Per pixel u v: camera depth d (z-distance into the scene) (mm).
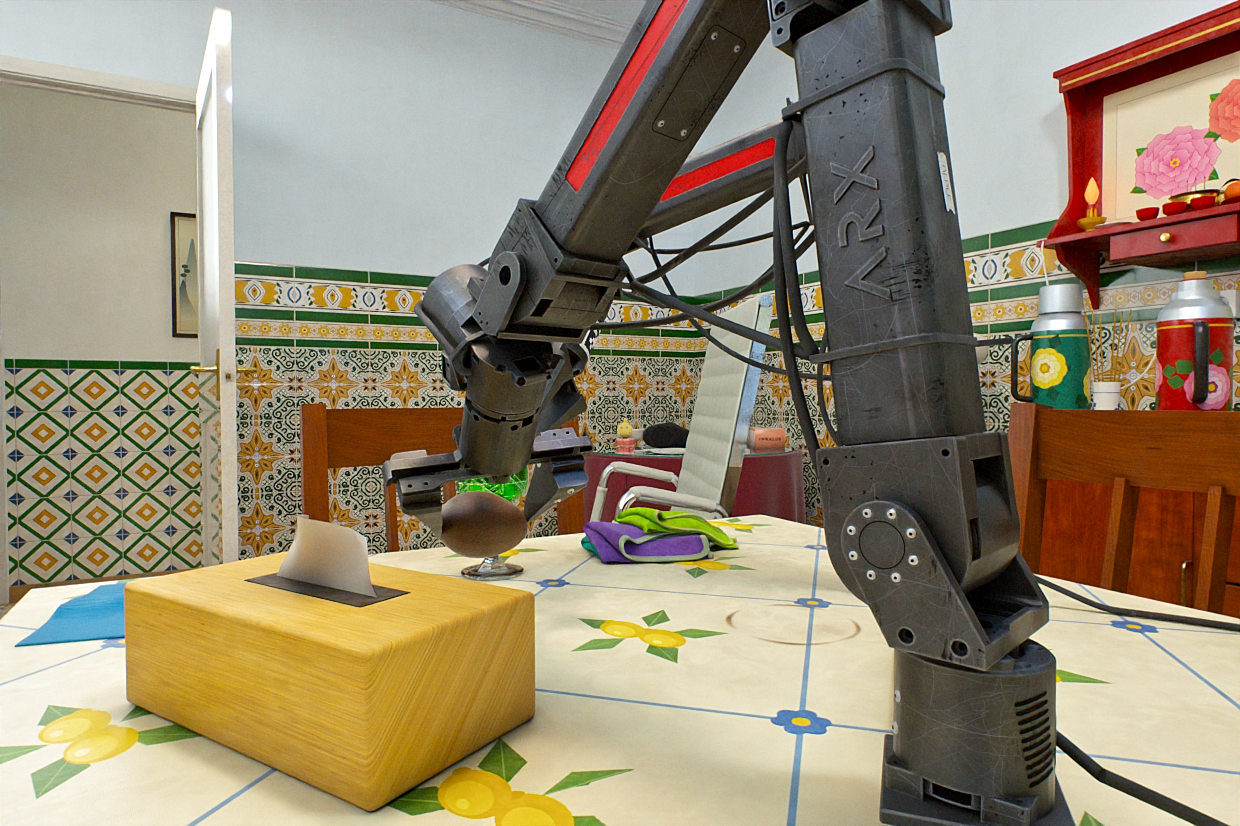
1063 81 1997
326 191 2933
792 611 641
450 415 1072
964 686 279
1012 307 2267
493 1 3220
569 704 448
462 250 3206
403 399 3087
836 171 314
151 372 3585
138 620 438
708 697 458
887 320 300
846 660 521
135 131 3535
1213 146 1790
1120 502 769
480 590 428
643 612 638
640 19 394
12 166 3314
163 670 423
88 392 3465
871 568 291
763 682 481
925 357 290
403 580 452
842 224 312
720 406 1583
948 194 316
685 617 624
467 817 328
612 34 3510
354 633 351
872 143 303
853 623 606
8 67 2438
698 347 3757
